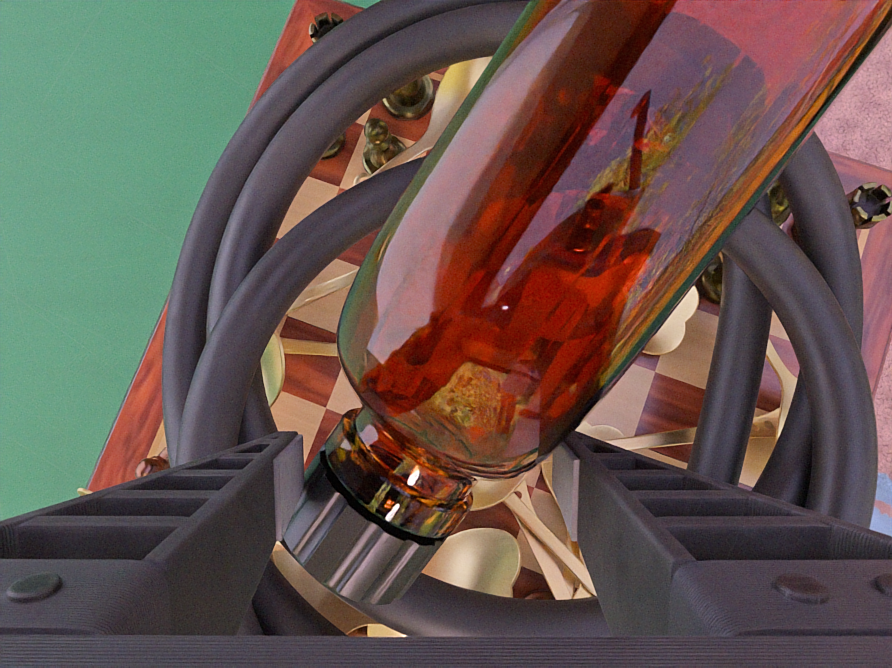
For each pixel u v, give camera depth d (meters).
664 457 0.279
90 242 0.343
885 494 0.300
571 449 0.119
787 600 0.060
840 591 0.062
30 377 0.333
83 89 0.357
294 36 0.319
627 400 0.284
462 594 0.193
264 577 0.204
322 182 0.307
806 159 0.232
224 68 0.355
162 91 0.355
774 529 0.079
